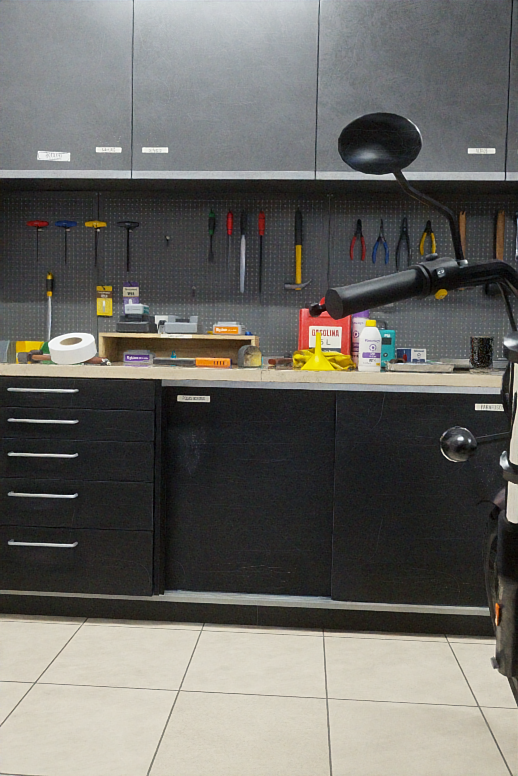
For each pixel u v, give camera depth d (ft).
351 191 9.899
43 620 7.833
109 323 10.288
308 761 5.276
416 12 8.566
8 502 7.683
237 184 9.614
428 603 7.524
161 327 10.090
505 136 8.582
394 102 8.645
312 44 8.670
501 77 8.545
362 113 8.679
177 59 8.790
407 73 8.615
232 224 9.981
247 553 7.723
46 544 7.556
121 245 10.210
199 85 8.790
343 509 7.525
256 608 7.800
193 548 7.760
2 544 7.715
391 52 8.613
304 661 6.950
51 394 7.580
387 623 7.712
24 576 7.720
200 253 10.140
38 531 7.680
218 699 6.171
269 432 7.629
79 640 7.328
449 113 8.610
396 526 7.498
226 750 5.397
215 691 6.311
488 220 9.846
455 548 7.470
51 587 7.707
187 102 8.812
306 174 8.764
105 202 10.189
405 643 7.423
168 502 7.749
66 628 7.628
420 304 10.053
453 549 7.472
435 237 9.908
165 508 7.755
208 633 7.574
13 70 8.934
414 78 8.613
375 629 7.725
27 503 7.669
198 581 7.778
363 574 7.552
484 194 9.828
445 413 7.394
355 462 7.487
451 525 7.459
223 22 8.726
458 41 8.553
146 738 5.538
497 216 9.705
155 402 7.621
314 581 7.692
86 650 7.094
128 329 8.811
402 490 7.472
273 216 10.040
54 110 8.929
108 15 8.814
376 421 7.447
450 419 7.395
